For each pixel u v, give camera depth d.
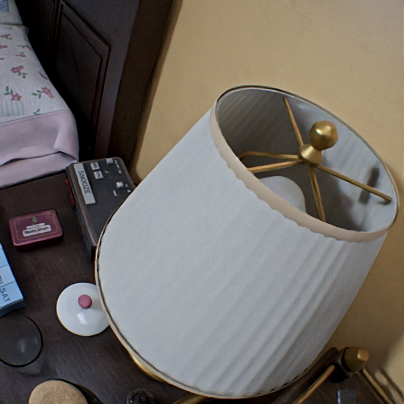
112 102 0.580
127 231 0.227
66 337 0.409
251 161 0.332
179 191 0.185
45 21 0.905
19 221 0.482
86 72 0.696
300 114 0.255
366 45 0.280
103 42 0.593
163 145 0.618
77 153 0.680
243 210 0.157
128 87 0.559
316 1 0.304
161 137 0.616
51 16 0.844
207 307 0.179
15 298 0.394
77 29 0.703
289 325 0.177
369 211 0.237
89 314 0.427
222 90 0.460
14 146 0.626
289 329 0.179
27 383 0.340
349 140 0.242
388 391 0.346
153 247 0.197
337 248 0.153
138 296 0.207
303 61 0.345
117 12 0.517
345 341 0.396
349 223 0.275
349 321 0.385
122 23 0.486
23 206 0.529
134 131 0.656
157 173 0.220
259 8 0.365
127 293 0.215
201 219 0.172
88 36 0.659
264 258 0.159
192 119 0.531
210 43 0.450
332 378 0.317
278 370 0.207
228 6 0.401
